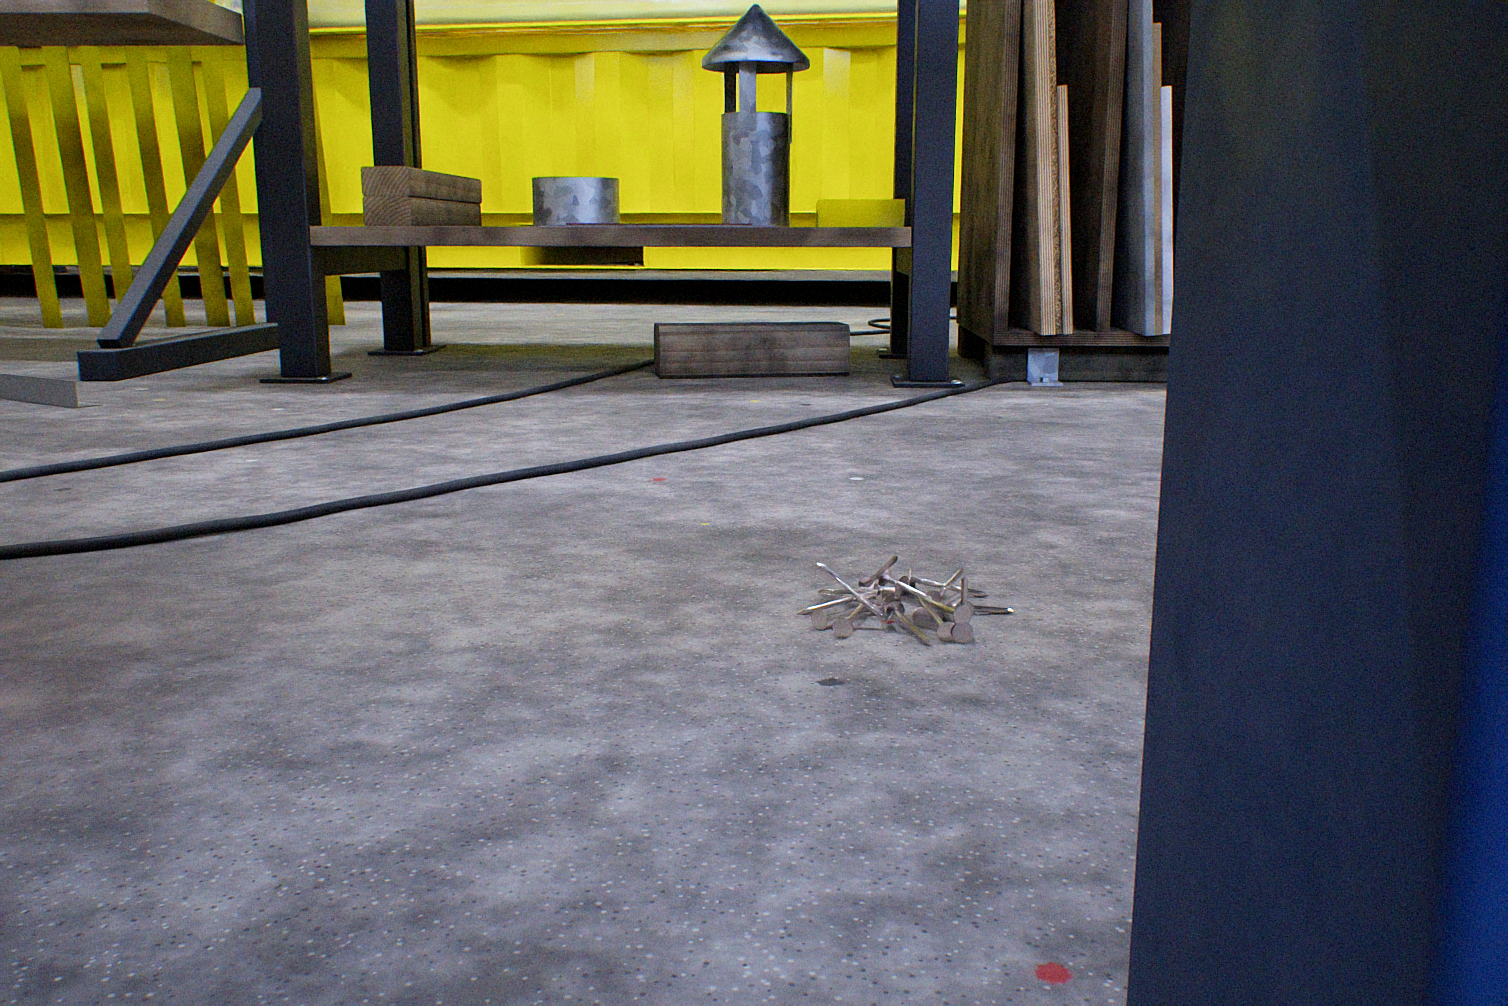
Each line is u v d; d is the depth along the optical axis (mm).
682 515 880
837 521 863
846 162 3472
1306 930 109
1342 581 102
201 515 877
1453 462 85
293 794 438
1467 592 83
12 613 648
